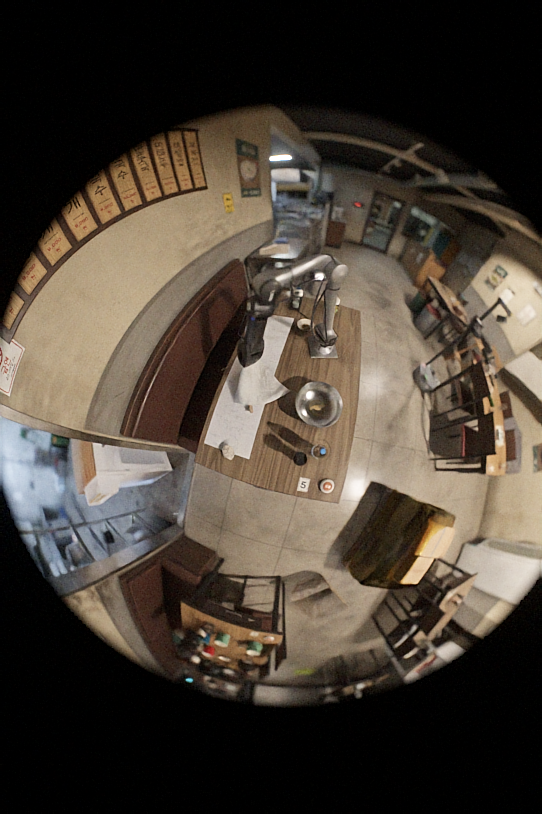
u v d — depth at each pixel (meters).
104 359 0.325
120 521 0.901
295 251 1.039
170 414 0.760
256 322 0.419
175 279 0.528
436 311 1.493
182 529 1.020
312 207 1.347
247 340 0.478
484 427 0.657
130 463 0.692
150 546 0.571
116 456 0.589
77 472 0.318
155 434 0.651
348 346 0.815
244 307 1.267
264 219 0.905
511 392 0.922
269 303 0.377
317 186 1.381
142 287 0.373
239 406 0.698
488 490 1.020
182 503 1.127
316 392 0.705
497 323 0.793
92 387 0.290
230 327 1.186
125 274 0.255
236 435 0.658
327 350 0.772
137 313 0.416
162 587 0.439
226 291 0.920
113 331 0.328
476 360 1.131
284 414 0.693
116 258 0.171
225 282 0.858
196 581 0.548
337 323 0.869
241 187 0.391
